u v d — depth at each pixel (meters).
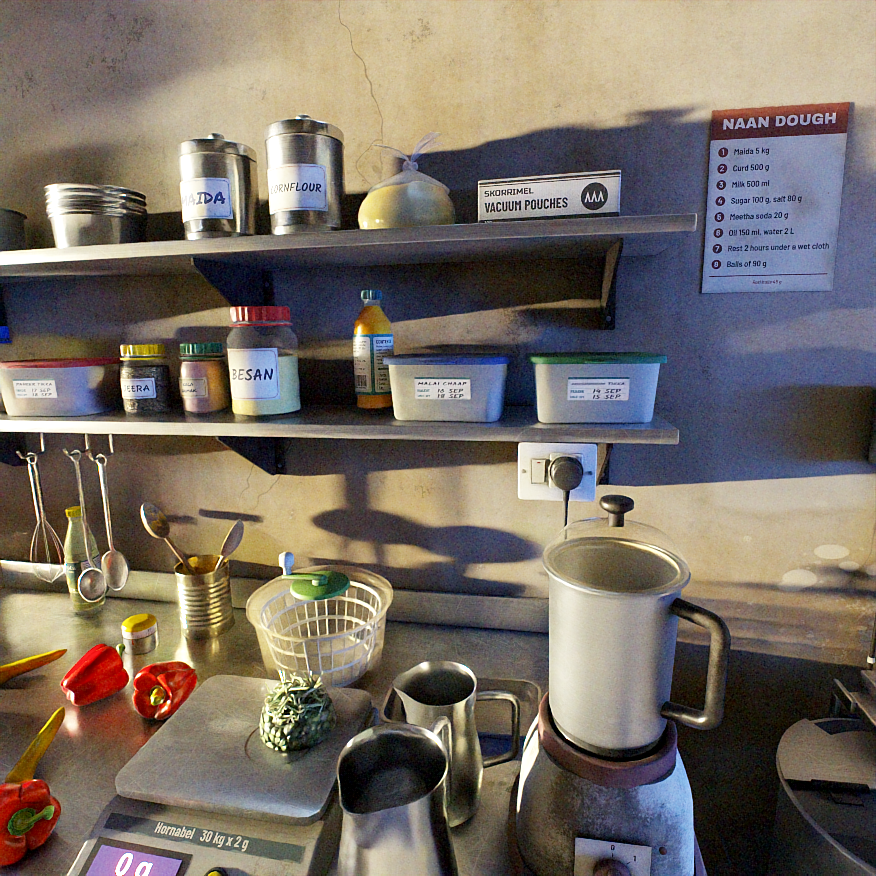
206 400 0.989
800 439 0.980
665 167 0.939
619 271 0.983
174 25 1.042
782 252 0.929
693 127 0.920
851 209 0.900
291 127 0.849
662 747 0.551
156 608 1.241
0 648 1.084
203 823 0.613
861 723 0.891
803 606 1.033
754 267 0.941
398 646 1.079
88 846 0.602
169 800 0.621
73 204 0.913
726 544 1.038
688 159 0.930
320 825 0.609
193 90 1.059
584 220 0.738
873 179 0.886
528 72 0.949
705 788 1.137
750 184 0.918
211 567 1.190
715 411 0.997
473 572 1.140
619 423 0.849
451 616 1.148
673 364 0.996
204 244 0.840
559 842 0.539
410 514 1.141
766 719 1.086
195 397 0.982
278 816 0.596
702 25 0.889
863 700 0.864
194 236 0.912
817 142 0.889
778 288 0.940
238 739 0.707
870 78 0.861
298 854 0.580
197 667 1.019
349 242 0.800
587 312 1.006
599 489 1.062
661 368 1.001
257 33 1.017
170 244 0.850
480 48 0.955
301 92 1.023
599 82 0.932
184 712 0.758
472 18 0.949
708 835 1.156
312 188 0.868
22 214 1.080
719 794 1.134
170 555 1.267
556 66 0.939
